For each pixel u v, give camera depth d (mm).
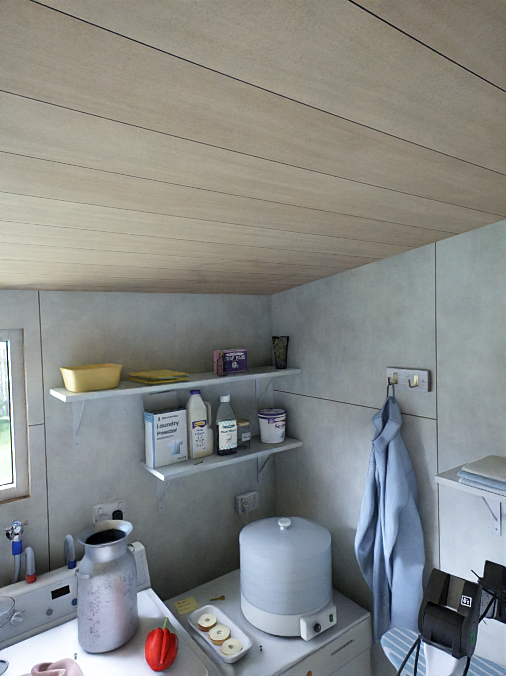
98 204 830
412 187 909
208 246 1175
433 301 1406
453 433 1374
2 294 1433
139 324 1703
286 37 460
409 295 1476
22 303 1466
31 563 1401
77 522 1584
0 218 853
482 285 1281
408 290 1478
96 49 450
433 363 1416
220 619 1531
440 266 1382
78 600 1253
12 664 1214
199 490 1875
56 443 1536
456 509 1379
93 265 1248
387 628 1531
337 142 688
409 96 588
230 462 1703
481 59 531
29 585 1388
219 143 653
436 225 1206
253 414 2036
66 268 1252
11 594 1352
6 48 440
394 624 1449
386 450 1479
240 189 826
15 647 1275
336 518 1801
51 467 1529
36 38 431
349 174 811
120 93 520
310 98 567
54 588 1410
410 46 494
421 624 869
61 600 1408
